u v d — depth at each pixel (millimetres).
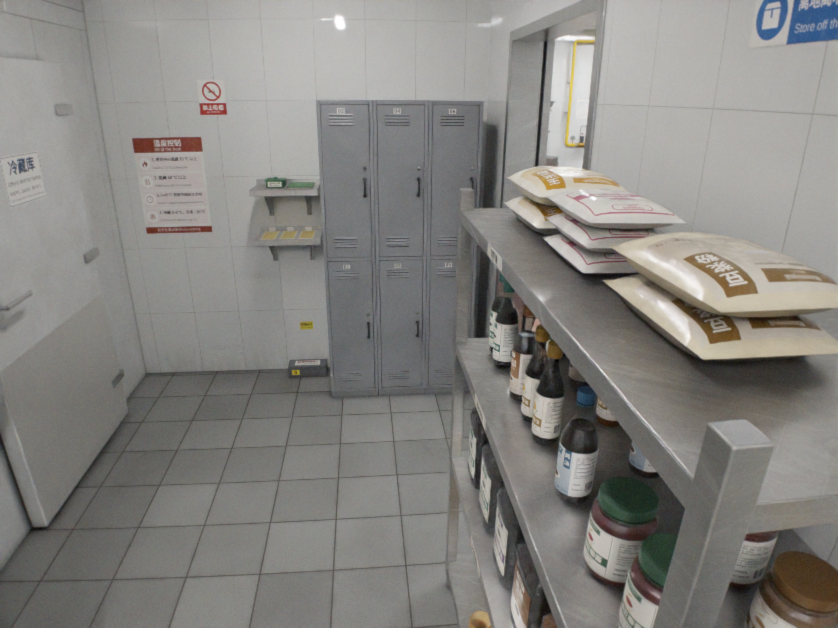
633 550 819
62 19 2708
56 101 2526
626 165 1598
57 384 2503
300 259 3603
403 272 3234
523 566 1167
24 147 2273
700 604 470
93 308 2879
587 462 999
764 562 824
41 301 2395
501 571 1373
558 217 1125
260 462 2876
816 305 620
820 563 703
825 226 888
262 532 2404
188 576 2161
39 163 2388
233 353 3802
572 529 977
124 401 3223
